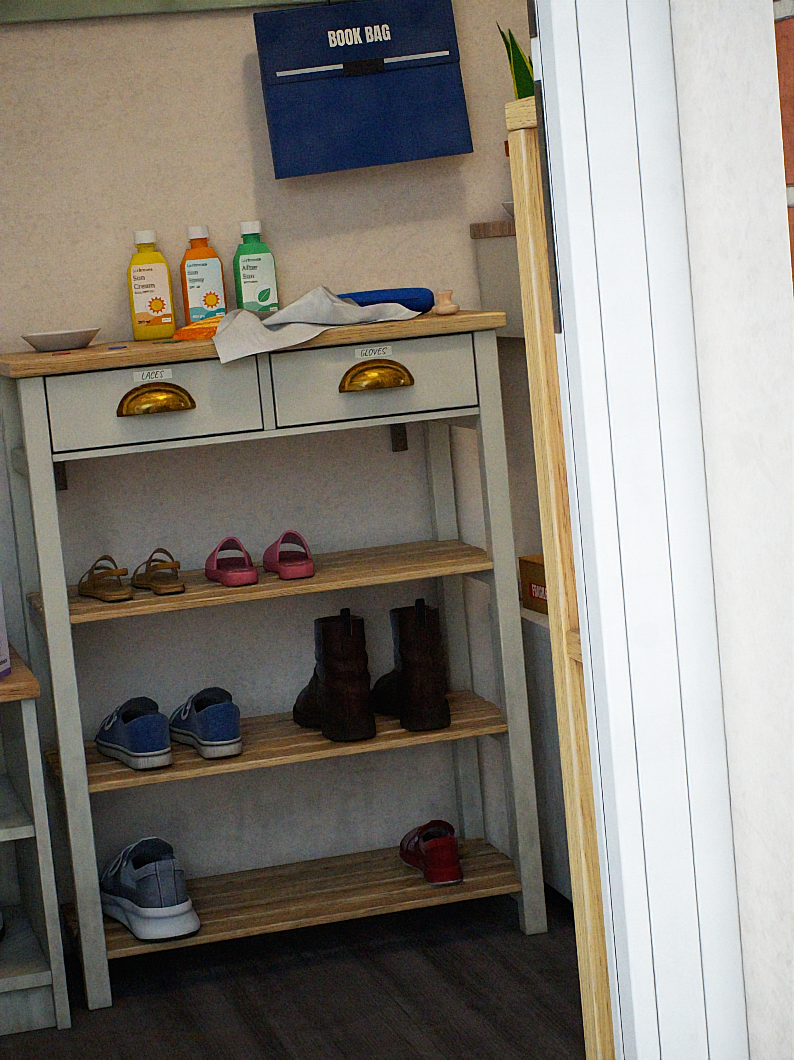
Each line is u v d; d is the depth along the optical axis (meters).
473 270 3.505
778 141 0.985
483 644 3.565
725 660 1.111
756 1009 1.126
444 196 3.483
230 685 3.470
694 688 1.114
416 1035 2.931
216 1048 2.951
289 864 3.502
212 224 3.398
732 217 1.041
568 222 1.077
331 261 3.448
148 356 3.067
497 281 3.421
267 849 3.508
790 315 0.994
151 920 3.164
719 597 1.108
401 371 3.158
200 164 3.385
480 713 3.346
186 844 3.476
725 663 1.111
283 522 3.467
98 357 3.050
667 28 1.079
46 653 3.359
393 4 3.346
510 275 3.358
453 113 3.381
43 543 3.069
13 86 3.307
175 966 3.306
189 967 3.296
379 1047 2.900
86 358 3.046
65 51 3.321
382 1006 3.053
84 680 3.413
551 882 3.416
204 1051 2.944
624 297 1.086
